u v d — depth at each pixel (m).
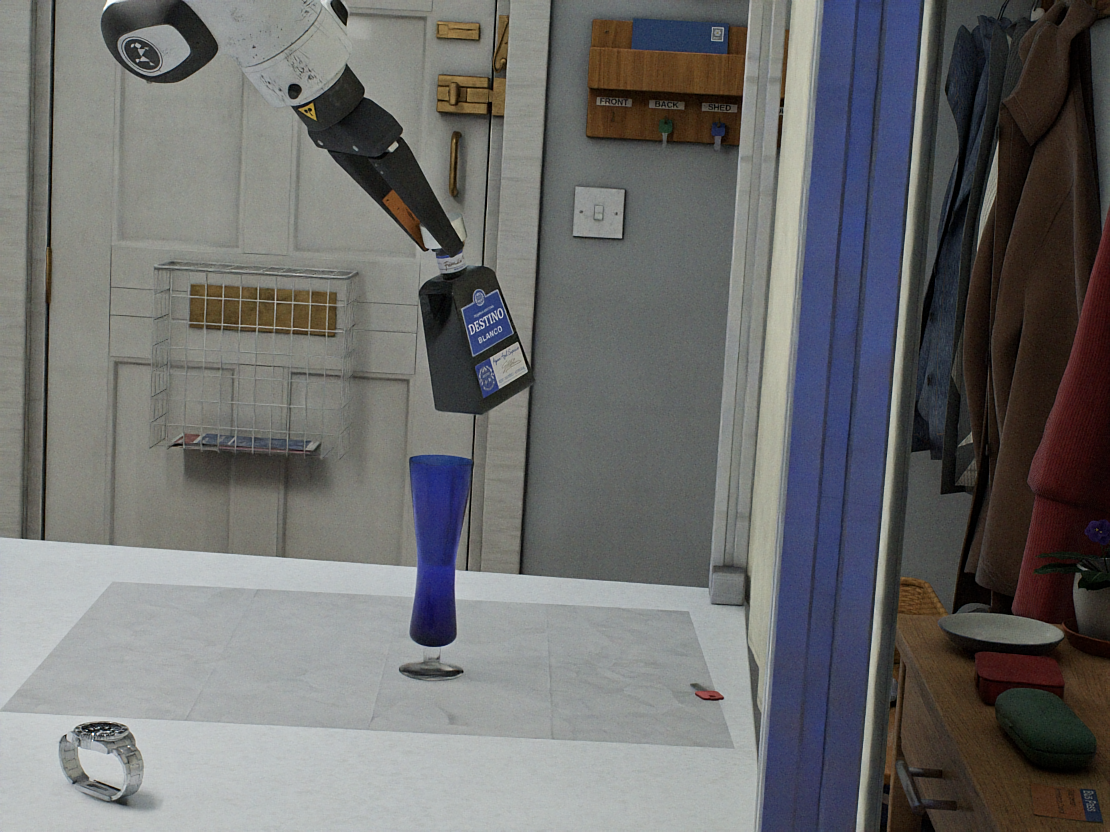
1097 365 2.483
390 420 3.649
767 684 0.837
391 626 2.089
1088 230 2.624
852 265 0.810
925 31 0.826
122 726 1.546
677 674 1.968
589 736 1.756
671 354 3.563
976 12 3.452
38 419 3.660
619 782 1.639
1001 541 2.735
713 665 2.010
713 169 3.513
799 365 0.808
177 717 1.744
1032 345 2.719
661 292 3.548
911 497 3.579
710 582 2.303
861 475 0.813
